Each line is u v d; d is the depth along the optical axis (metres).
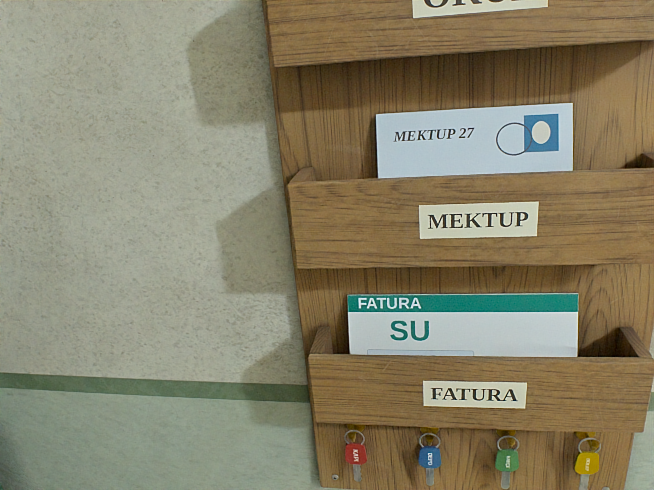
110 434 0.667
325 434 0.591
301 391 0.588
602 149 0.430
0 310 0.621
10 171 0.547
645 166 0.418
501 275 0.486
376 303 0.512
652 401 0.521
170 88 0.485
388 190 0.412
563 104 0.419
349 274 0.512
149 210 0.536
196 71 0.475
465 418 0.480
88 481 0.710
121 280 0.574
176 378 0.613
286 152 0.477
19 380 0.659
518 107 0.426
